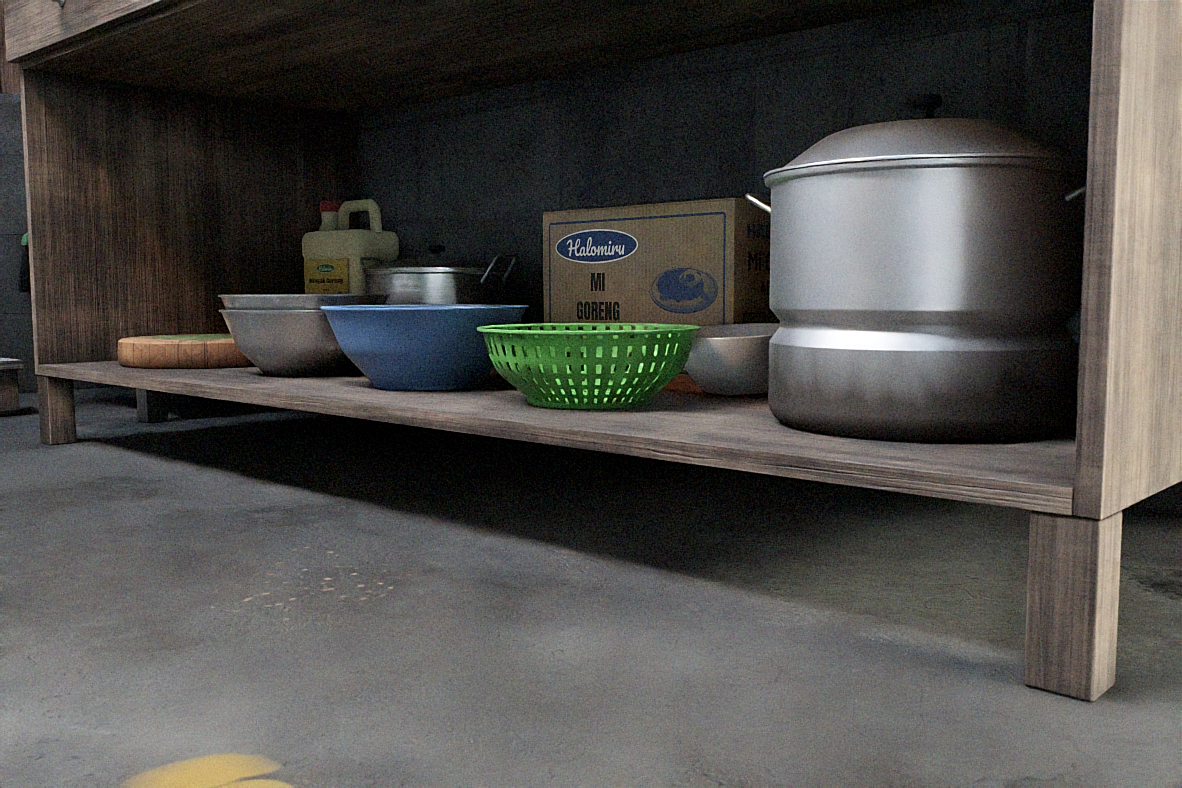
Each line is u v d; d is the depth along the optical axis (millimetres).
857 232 884
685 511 1280
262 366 1572
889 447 859
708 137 1668
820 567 1023
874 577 987
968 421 869
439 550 1094
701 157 1680
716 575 995
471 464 1626
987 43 1364
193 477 1522
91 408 2407
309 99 2090
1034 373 879
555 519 1238
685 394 1290
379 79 1892
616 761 605
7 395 2247
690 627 844
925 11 1416
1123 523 1208
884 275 874
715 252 1373
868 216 877
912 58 1433
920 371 870
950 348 865
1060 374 899
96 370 1702
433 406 1168
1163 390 754
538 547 1105
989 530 1175
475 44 1622
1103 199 658
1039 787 572
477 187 2040
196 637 823
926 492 751
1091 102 659
